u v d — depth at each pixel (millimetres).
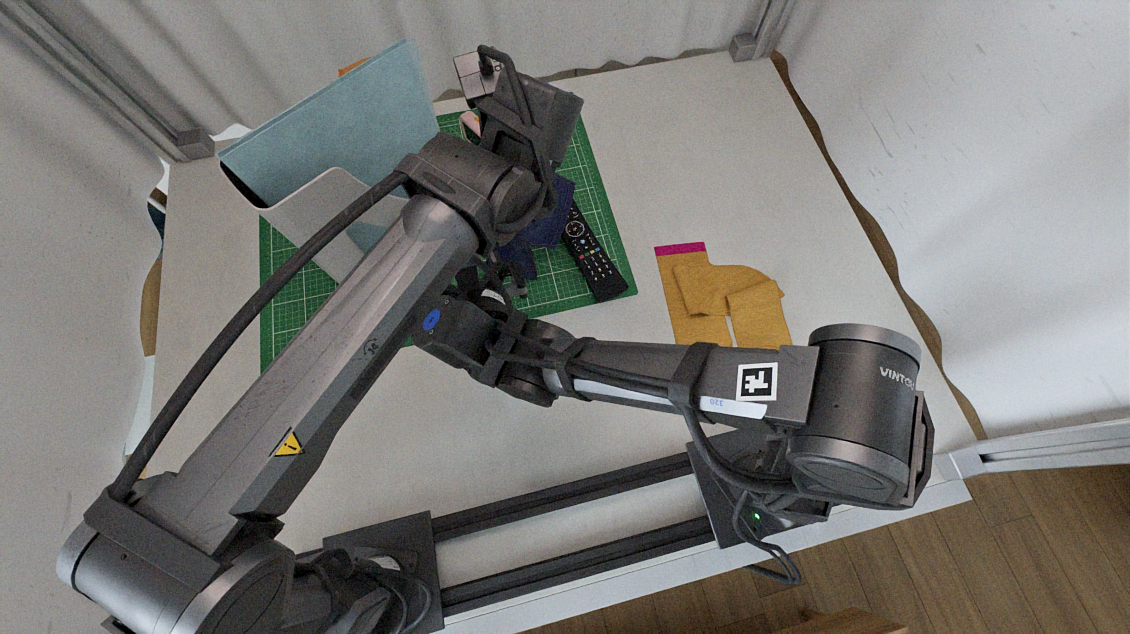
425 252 302
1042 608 1285
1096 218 523
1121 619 1278
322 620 401
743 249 821
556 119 367
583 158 884
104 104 740
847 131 841
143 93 805
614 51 962
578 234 798
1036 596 1296
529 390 437
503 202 318
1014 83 574
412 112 598
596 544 649
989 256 646
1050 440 564
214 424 702
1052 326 580
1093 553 1336
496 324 476
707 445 320
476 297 552
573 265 802
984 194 646
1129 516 1373
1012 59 566
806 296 789
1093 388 561
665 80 962
